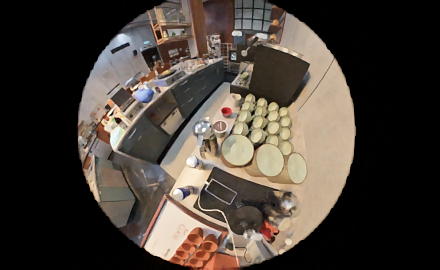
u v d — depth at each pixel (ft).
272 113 1.607
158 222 0.694
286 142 1.196
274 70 1.133
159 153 4.300
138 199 2.808
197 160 1.024
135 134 2.539
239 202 0.932
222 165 1.384
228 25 5.762
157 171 4.078
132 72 7.594
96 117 4.092
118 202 1.376
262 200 0.937
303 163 0.681
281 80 1.211
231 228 0.583
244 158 0.927
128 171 3.851
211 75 6.598
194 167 0.992
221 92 8.090
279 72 1.104
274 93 1.552
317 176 0.439
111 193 1.346
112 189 1.595
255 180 1.175
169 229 0.647
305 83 1.003
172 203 0.908
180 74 3.718
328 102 0.449
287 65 0.892
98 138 2.885
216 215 0.880
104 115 4.846
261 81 1.499
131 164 4.210
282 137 1.387
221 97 7.560
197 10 2.141
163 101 5.065
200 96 6.508
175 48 12.330
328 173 0.299
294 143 1.151
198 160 1.050
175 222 0.756
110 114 2.091
